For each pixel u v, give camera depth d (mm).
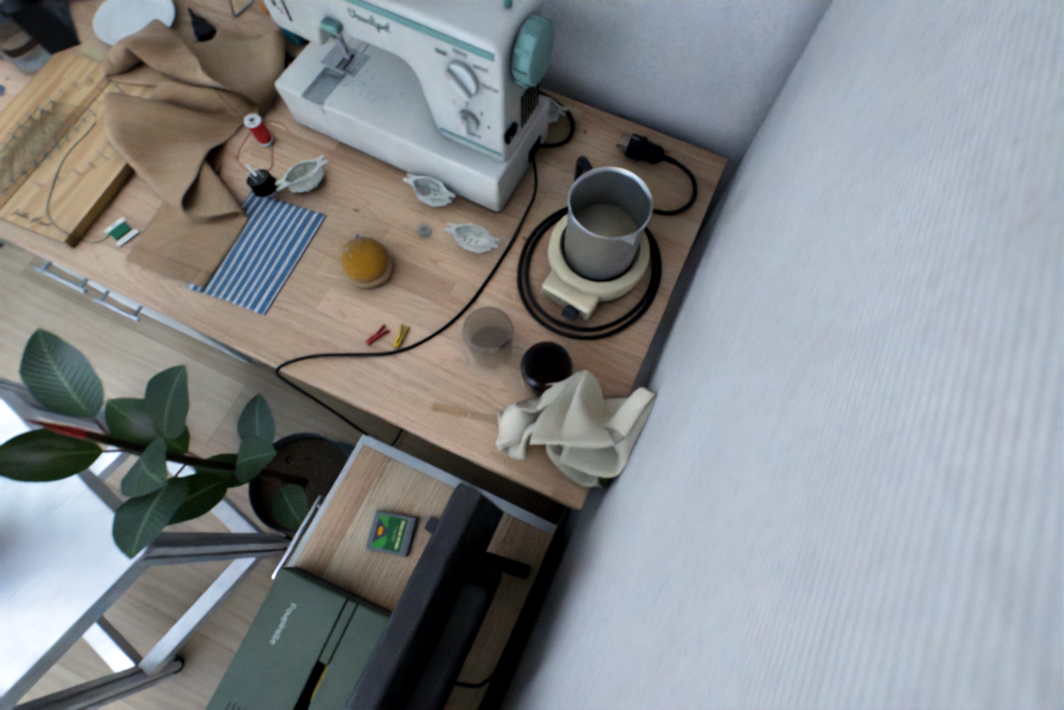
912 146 185
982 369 102
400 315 755
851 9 438
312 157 838
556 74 875
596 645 335
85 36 905
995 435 92
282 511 1033
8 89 866
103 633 1148
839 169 263
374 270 735
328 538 901
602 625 343
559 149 854
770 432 199
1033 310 96
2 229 783
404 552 884
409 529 896
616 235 713
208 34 901
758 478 191
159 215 792
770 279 305
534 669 600
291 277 770
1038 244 102
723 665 154
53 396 629
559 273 733
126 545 677
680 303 806
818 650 114
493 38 567
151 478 622
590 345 748
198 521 1357
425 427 705
